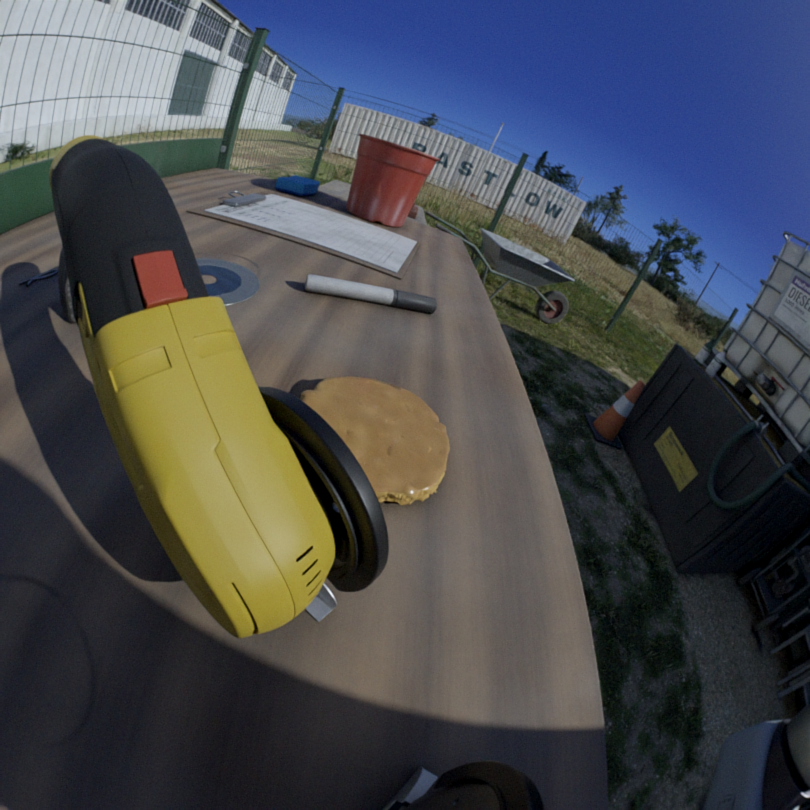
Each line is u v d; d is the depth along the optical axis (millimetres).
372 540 88
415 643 126
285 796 63
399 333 321
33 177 242
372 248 483
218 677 91
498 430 259
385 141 523
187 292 76
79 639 75
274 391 97
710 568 1383
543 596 160
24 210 254
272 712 88
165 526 71
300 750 79
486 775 54
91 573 96
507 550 178
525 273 3023
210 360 77
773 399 1299
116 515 119
